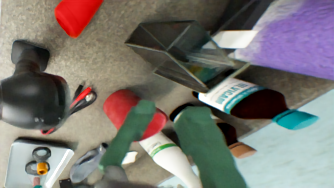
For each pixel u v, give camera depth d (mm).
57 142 395
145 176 461
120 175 104
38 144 360
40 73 90
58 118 93
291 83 244
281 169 247
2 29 204
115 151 121
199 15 216
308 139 230
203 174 98
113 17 207
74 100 300
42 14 197
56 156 437
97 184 98
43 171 373
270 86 265
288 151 244
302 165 230
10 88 78
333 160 209
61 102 88
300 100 234
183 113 121
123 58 250
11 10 190
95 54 241
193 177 295
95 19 207
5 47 220
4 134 353
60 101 88
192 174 300
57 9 167
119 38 227
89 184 617
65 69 254
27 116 82
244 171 284
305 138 232
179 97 325
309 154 226
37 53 223
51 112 86
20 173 488
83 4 157
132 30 221
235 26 197
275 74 262
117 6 199
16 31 207
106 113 308
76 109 314
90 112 330
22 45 214
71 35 184
